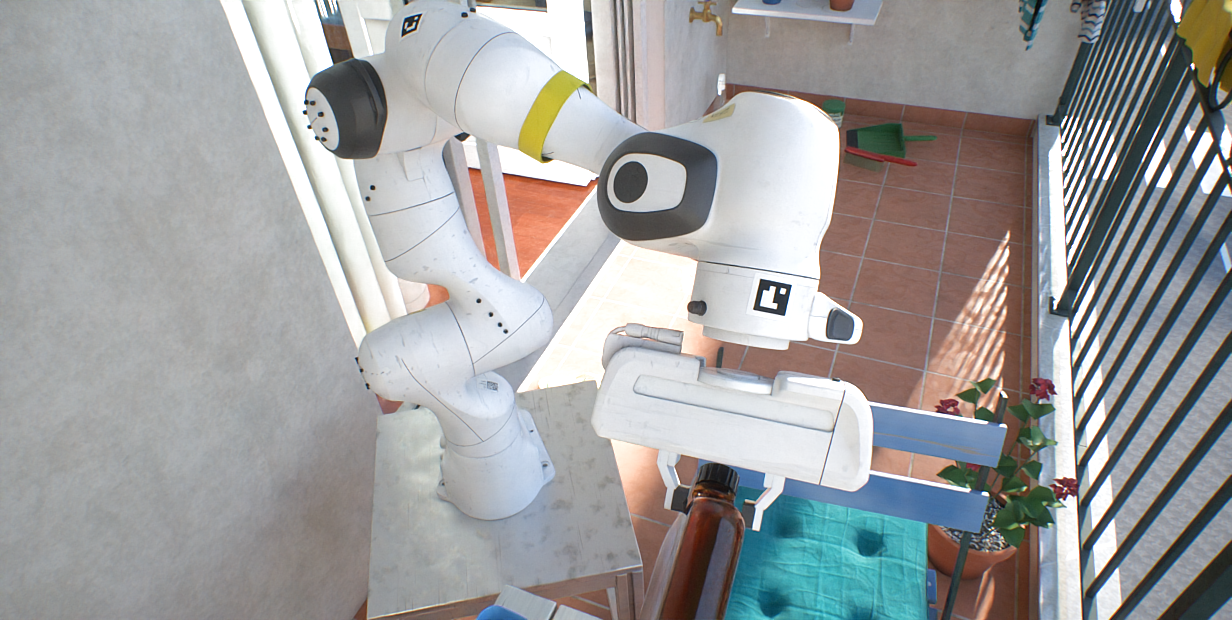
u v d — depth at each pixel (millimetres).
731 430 546
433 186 910
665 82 2692
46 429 886
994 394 2078
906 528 1215
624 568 1098
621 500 1186
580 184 2982
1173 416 1246
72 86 827
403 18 730
